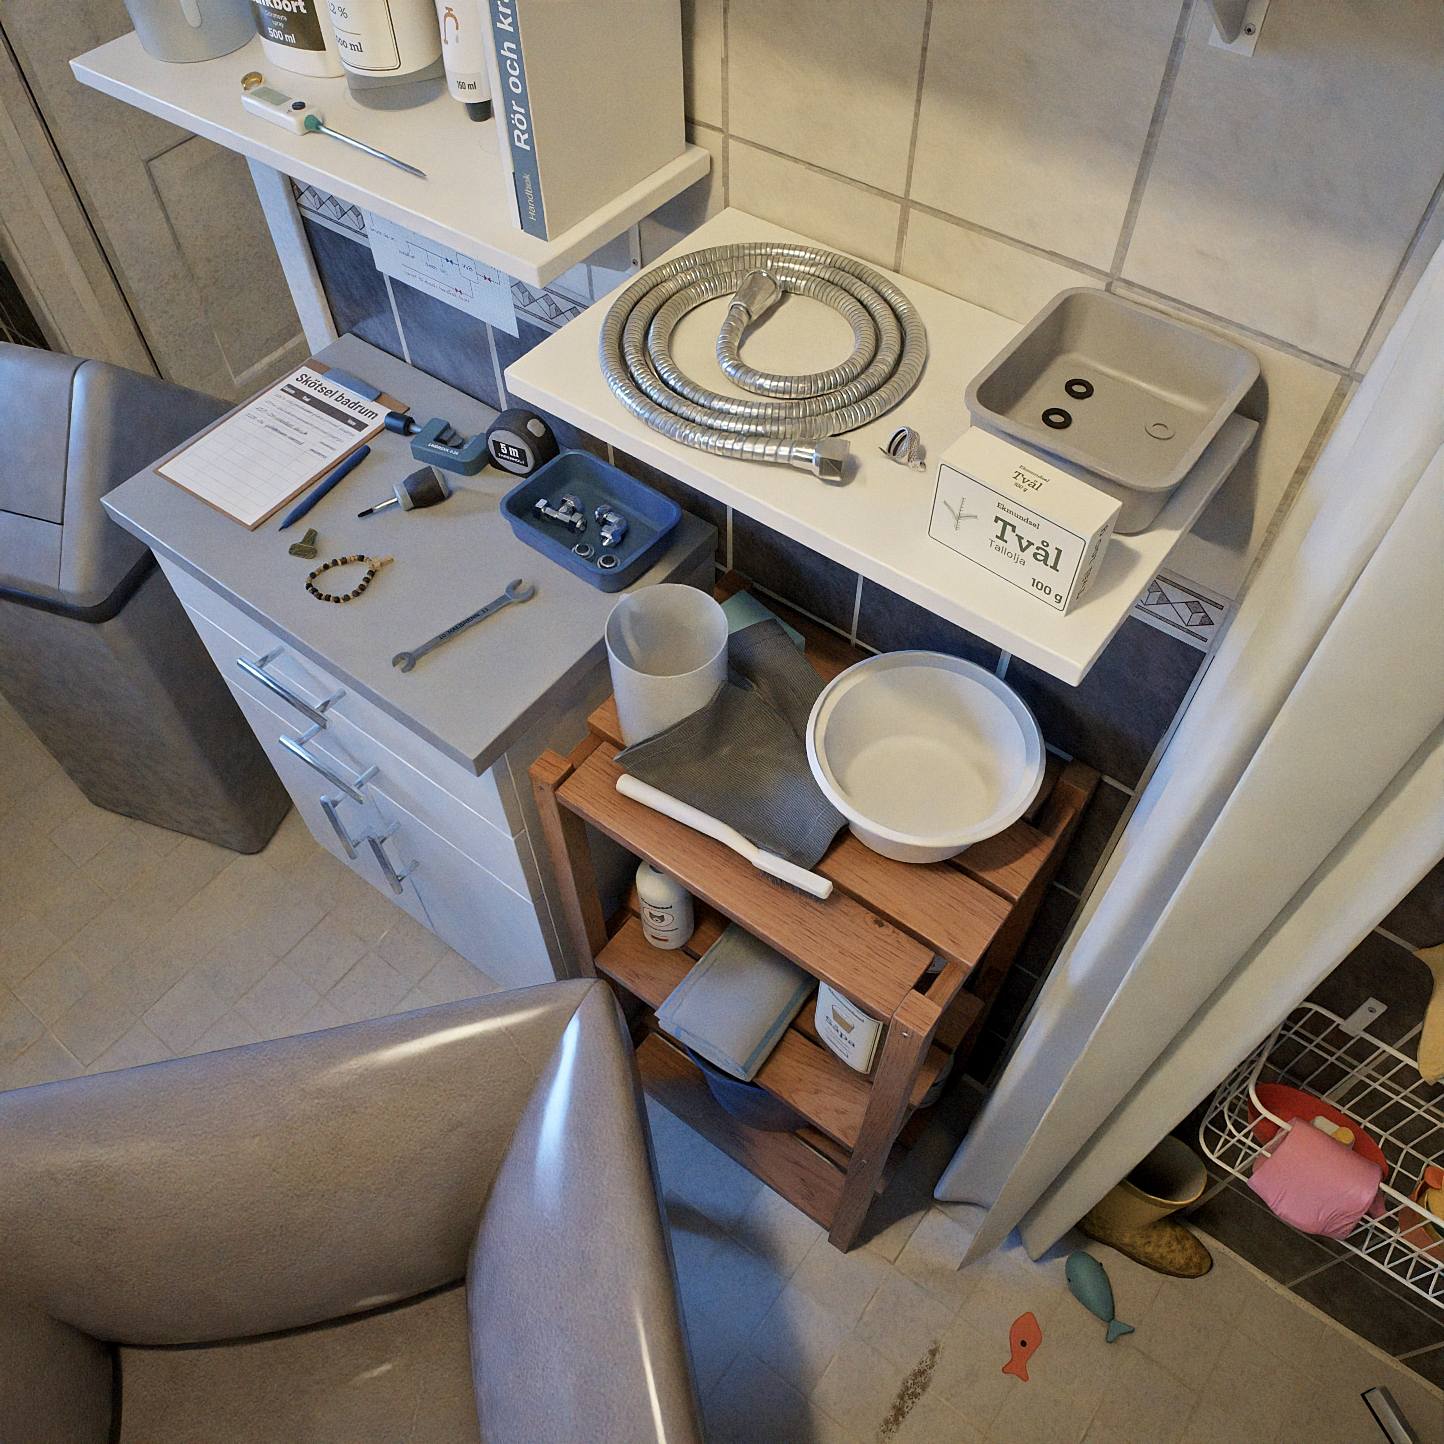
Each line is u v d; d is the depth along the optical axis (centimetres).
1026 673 103.2
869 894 99.4
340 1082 97.5
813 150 80.4
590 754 110.5
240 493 120.5
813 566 112.1
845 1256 155.4
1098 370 75.3
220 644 137.0
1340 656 58.3
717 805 104.4
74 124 179.2
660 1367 83.9
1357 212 61.3
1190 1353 147.5
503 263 78.7
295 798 168.5
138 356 213.7
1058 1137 112.9
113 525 140.8
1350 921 74.5
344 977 180.0
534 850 120.4
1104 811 109.2
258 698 142.7
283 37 91.5
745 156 84.4
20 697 170.7
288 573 114.1
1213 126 63.1
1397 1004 101.2
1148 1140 109.8
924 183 76.8
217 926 185.3
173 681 159.2
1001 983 137.4
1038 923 129.6
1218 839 71.4
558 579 113.1
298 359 239.8
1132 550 66.4
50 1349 96.6
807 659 114.6
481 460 121.6
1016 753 99.2
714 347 77.8
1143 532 67.3
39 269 190.6
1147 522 66.1
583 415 74.5
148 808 189.7
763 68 78.5
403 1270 101.6
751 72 79.3
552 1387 85.9
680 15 77.4
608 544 114.6
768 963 130.4
